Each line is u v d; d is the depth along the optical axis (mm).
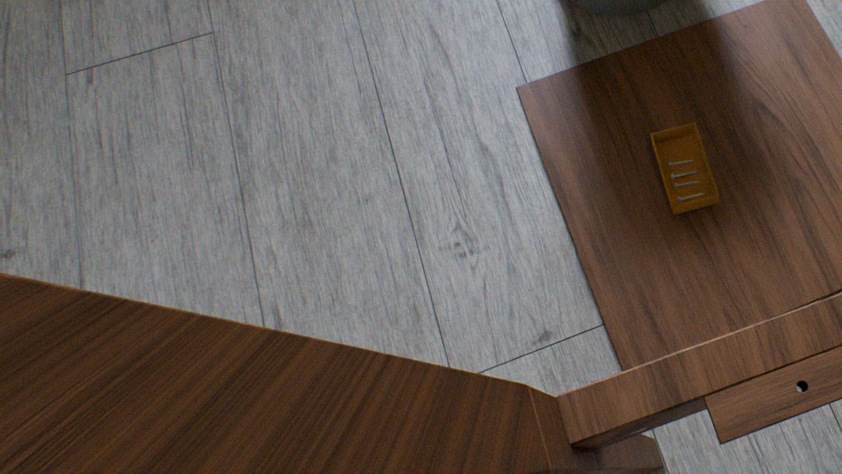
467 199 753
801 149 752
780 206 727
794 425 661
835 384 249
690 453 652
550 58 821
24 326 69
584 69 793
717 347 255
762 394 248
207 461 84
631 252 709
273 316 705
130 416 77
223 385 91
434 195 755
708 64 795
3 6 855
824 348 254
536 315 703
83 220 746
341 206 751
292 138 783
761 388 249
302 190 758
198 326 91
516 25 840
